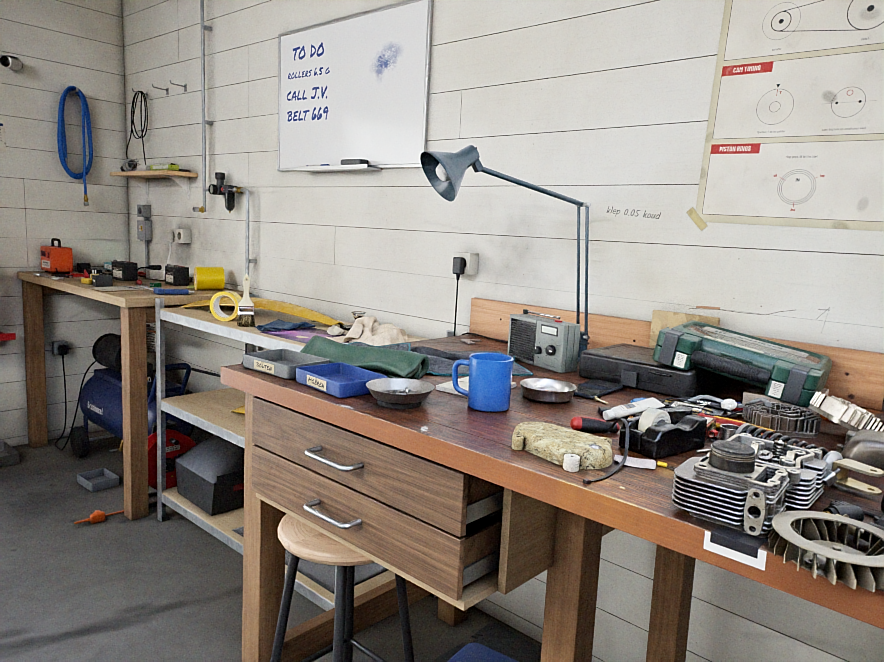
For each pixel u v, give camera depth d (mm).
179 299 2740
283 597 1496
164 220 3487
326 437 1283
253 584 1561
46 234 3488
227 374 1483
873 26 1367
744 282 1567
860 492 927
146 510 2776
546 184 1908
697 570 1699
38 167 3422
